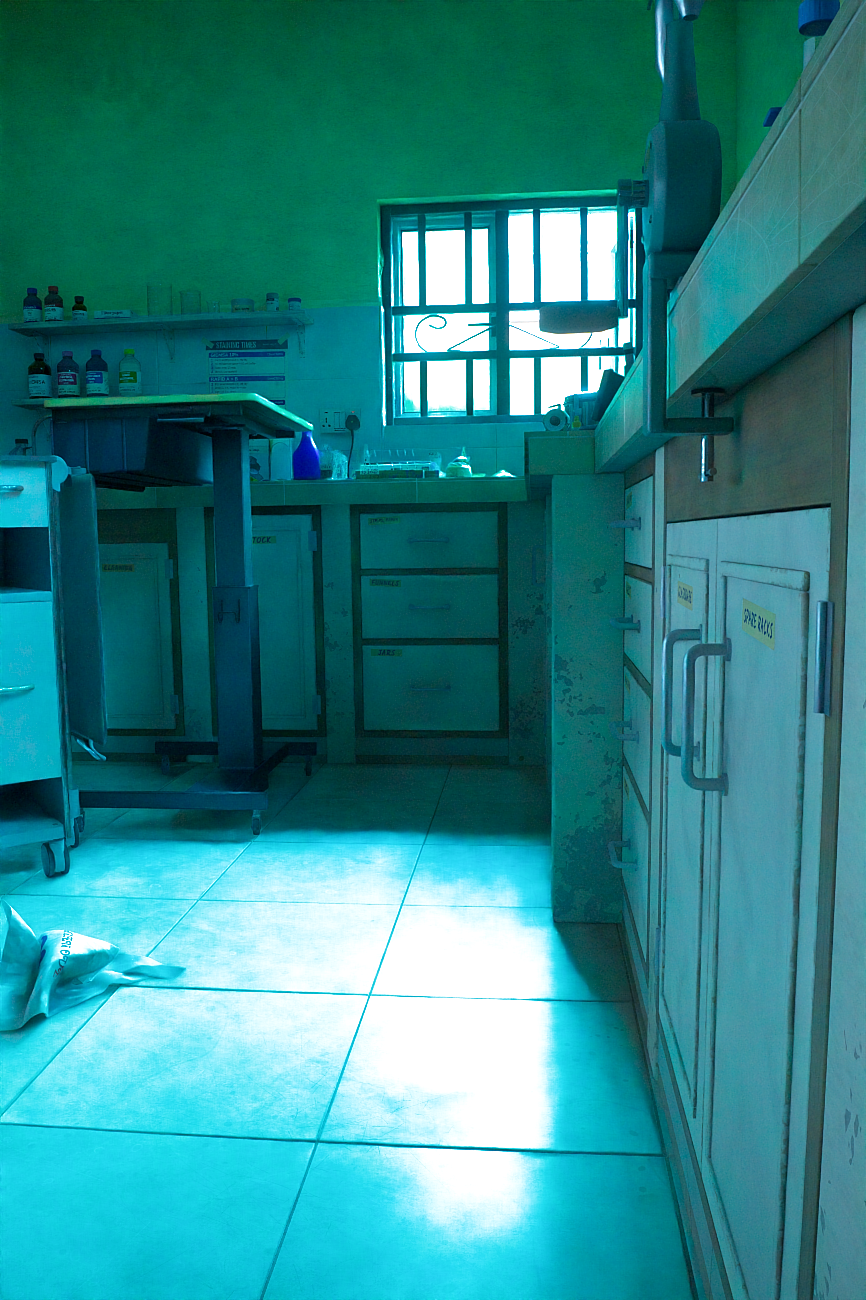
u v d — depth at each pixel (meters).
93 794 2.529
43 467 2.081
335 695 3.260
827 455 0.552
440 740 3.249
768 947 0.690
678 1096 1.111
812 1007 0.581
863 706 0.492
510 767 3.205
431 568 3.195
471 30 3.512
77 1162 1.169
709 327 0.624
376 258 3.636
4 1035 1.479
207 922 1.926
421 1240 1.033
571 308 0.789
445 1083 1.341
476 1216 1.070
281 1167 1.160
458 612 3.193
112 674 3.323
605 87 3.493
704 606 0.931
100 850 2.385
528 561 3.154
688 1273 0.977
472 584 3.178
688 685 0.832
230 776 2.683
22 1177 1.139
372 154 3.593
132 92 3.647
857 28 0.330
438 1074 1.364
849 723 0.514
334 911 1.977
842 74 0.348
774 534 0.674
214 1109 1.282
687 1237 1.029
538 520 3.136
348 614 3.226
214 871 2.226
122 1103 1.296
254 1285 0.969
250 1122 1.252
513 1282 0.970
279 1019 1.528
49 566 2.110
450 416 3.739
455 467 3.165
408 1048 1.436
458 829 2.528
